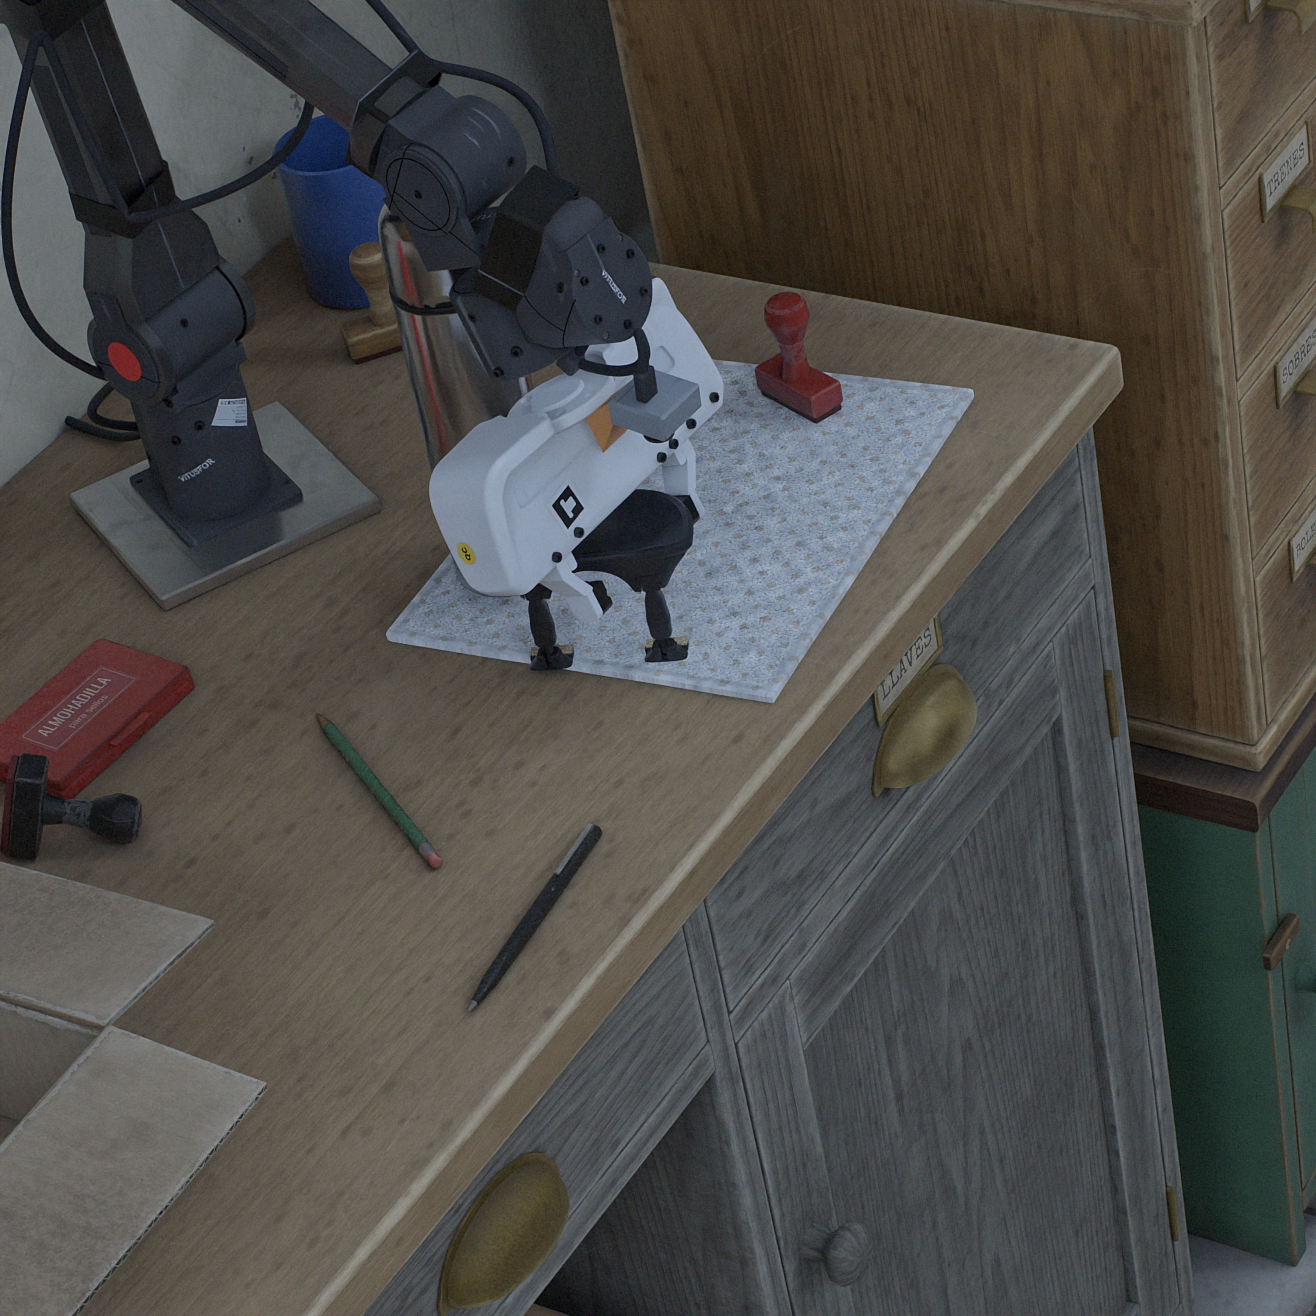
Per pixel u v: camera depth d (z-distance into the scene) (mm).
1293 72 2322
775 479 2125
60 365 2305
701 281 2327
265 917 1891
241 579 2147
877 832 2076
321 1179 1728
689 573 2065
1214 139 2244
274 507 2179
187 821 1969
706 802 1904
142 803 1988
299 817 1954
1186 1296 2655
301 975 1849
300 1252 1691
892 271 2426
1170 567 2449
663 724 1964
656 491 2001
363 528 2167
